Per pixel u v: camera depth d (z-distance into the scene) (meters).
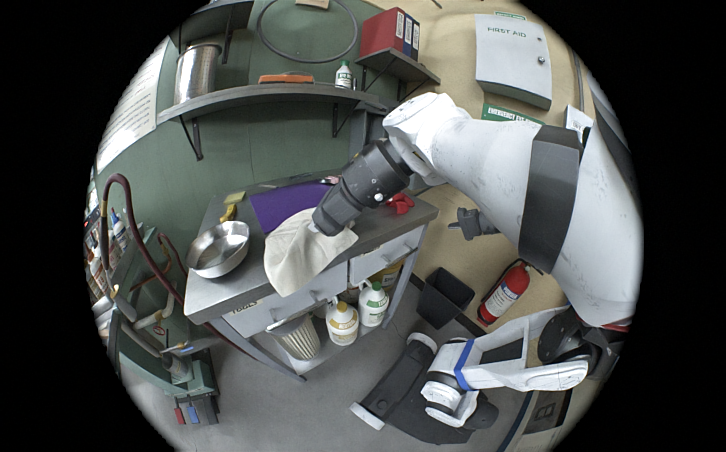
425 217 0.469
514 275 0.572
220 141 0.423
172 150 0.283
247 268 0.248
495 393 0.563
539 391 0.338
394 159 0.199
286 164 0.672
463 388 0.266
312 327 0.600
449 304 0.854
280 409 0.529
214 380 0.504
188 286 0.185
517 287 0.548
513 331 0.240
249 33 0.188
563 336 0.105
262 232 0.337
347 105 0.677
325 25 0.323
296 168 0.715
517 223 0.052
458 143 0.089
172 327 0.495
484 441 0.291
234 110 0.392
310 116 0.610
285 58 0.370
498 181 0.058
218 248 0.260
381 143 0.201
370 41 0.424
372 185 0.215
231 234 0.298
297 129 0.612
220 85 0.285
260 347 0.348
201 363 0.499
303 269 0.254
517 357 0.194
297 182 0.631
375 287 0.718
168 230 0.394
